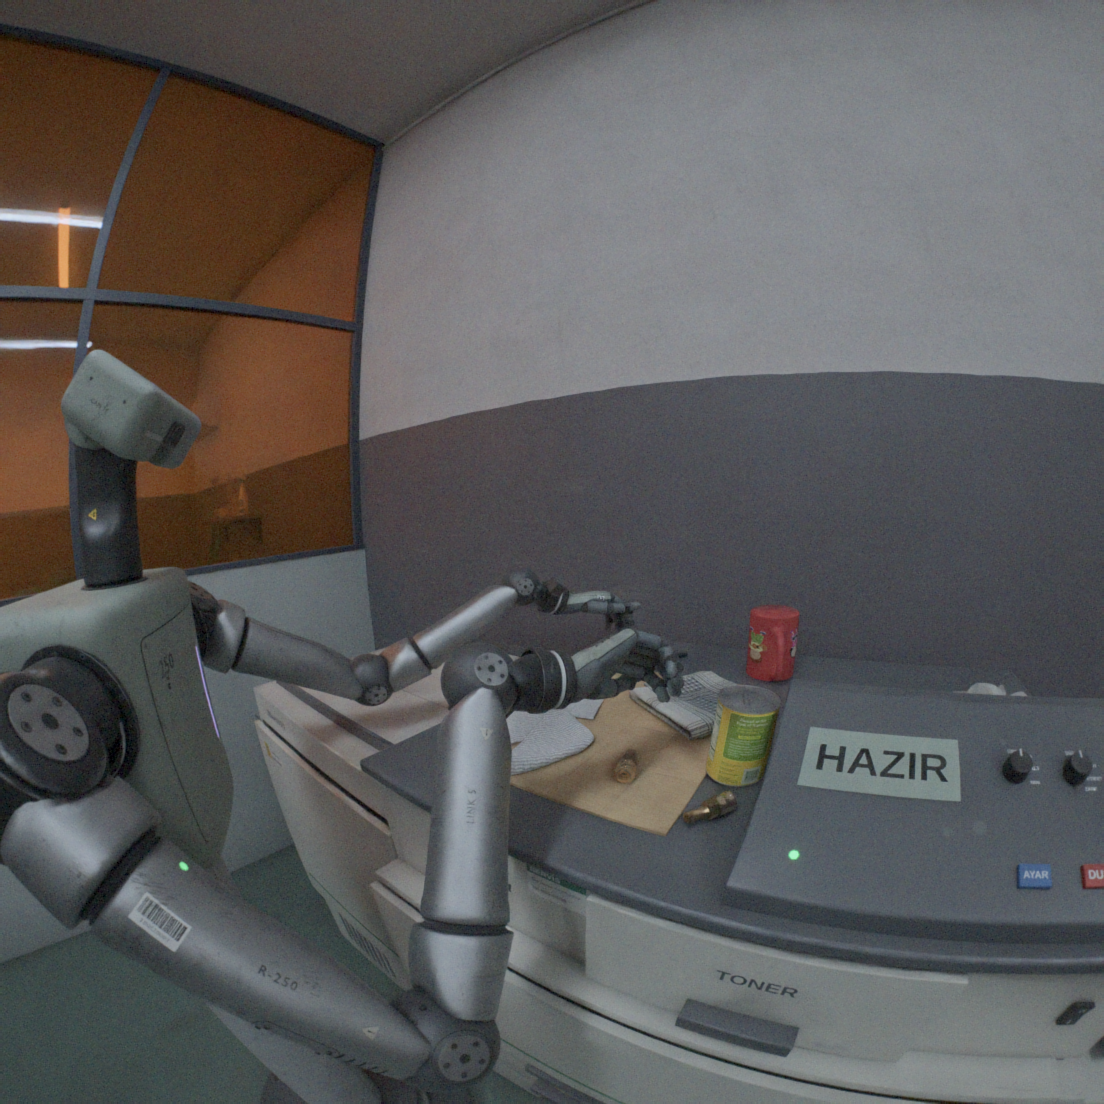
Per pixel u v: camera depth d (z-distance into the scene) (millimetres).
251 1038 319
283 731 836
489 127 1257
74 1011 384
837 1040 212
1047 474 586
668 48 833
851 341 811
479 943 250
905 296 713
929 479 761
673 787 487
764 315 914
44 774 126
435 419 1545
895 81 531
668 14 786
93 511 293
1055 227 433
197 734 362
